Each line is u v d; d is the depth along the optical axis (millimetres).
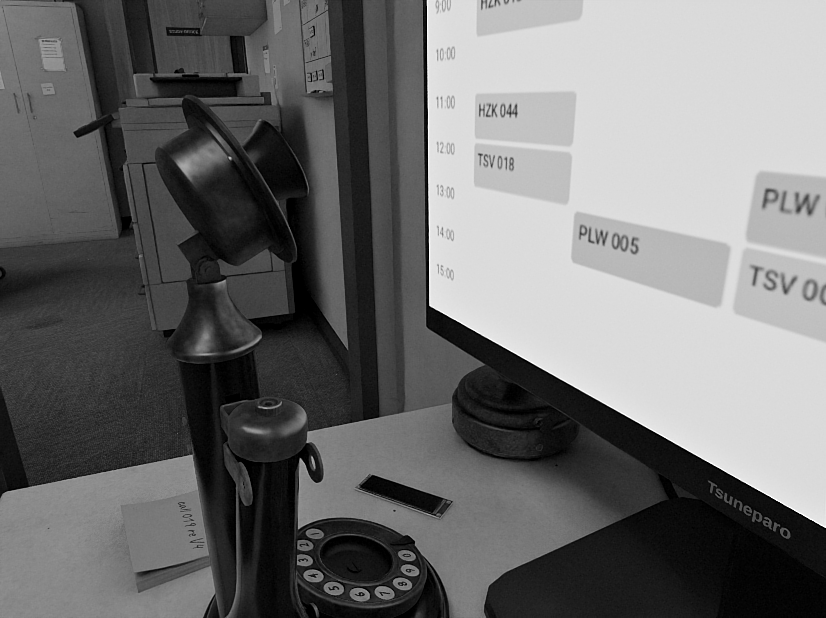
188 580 381
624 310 283
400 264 1588
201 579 382
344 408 2112
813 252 204
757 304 225
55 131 4443
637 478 475
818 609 271
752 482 240
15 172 4435
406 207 1483
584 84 281
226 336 257
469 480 476
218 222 228
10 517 442
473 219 382
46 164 4488
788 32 198
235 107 2432
